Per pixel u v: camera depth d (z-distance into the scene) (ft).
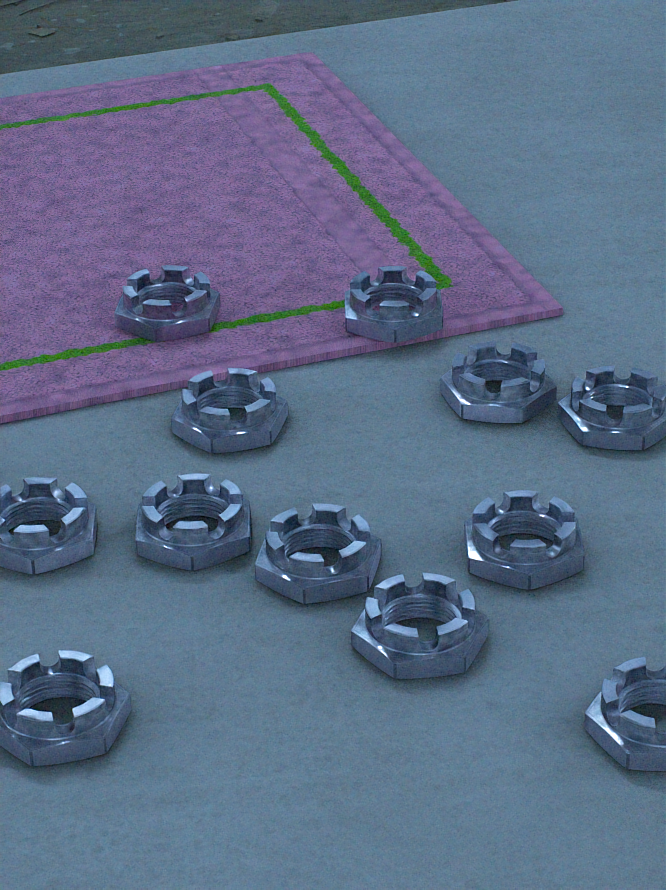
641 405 3.126
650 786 2.510
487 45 4.492
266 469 3.108
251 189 3.880
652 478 3.071
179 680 2.694
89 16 8.665
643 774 2.528
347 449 3.151
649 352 3.380
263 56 4.460
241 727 2.614
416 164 3.960
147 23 8.589
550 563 2.842
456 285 3.552
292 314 3.476
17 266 3.636
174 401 3.276
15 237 3.730
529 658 2.720
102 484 3.081
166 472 3.105
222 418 3.127
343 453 3.141
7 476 3.103
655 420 3.140
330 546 2.928
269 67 4.371
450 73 4.365
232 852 2.427
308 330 3.430
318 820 2.470
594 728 2.572
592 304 3.518
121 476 3.098
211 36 8.457
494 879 2.383
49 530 2.983
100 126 4.131
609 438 3.127
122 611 2.820
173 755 2.571
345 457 3.132
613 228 3.753
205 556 2.887
